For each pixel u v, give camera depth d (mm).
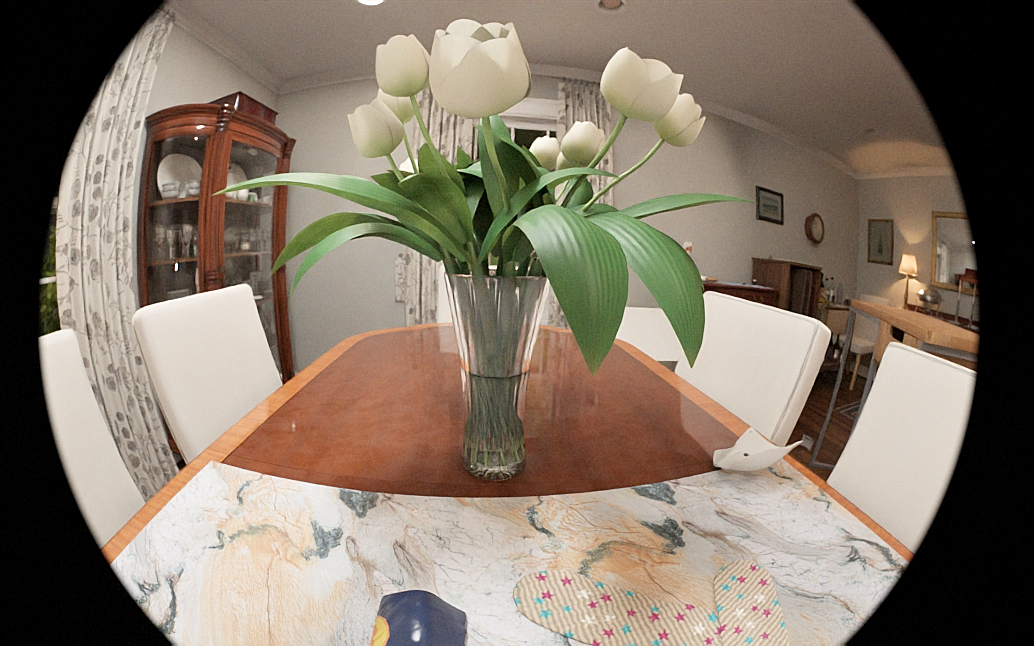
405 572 274
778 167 2407
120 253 764
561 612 231
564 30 1593
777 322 606
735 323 752
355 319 2388
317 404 633
